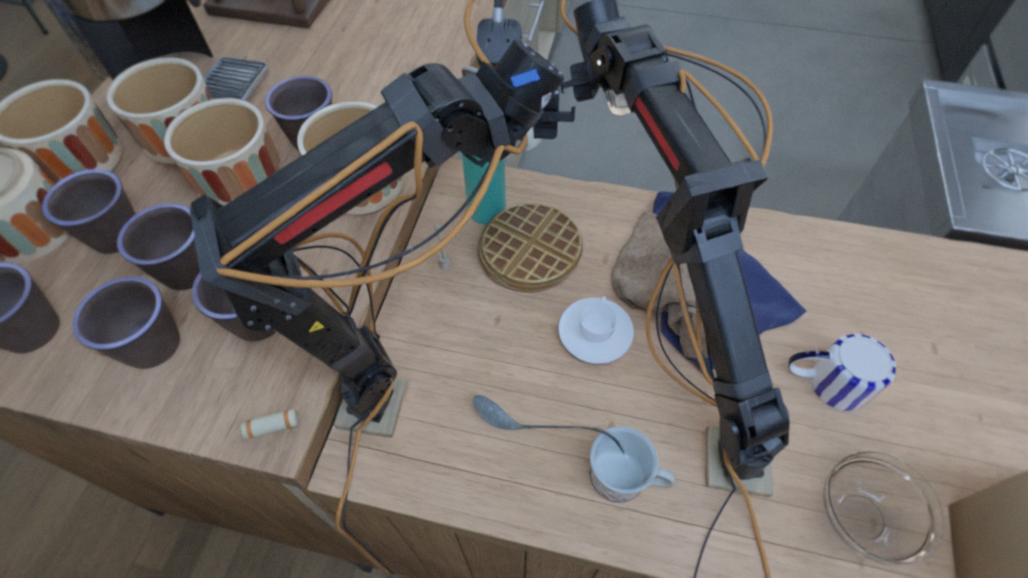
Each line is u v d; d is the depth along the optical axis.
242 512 1.248
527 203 1.114
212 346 0.947
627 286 1.016
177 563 1.631
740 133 0.714
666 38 2.857
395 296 1.053
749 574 0.807
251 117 1.081
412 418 0.931
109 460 1.095
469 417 0.931
